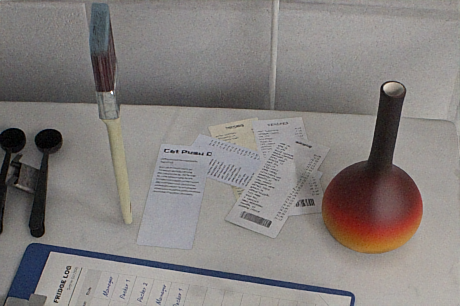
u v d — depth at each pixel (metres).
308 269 0.979
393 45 1.179
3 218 0.993
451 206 1.036
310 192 1.034
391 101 0.828
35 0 1.121
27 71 1.220
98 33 0.764
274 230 1.003
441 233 1.015
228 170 1.045
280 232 1.003
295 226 1.009
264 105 1.276
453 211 1.032
